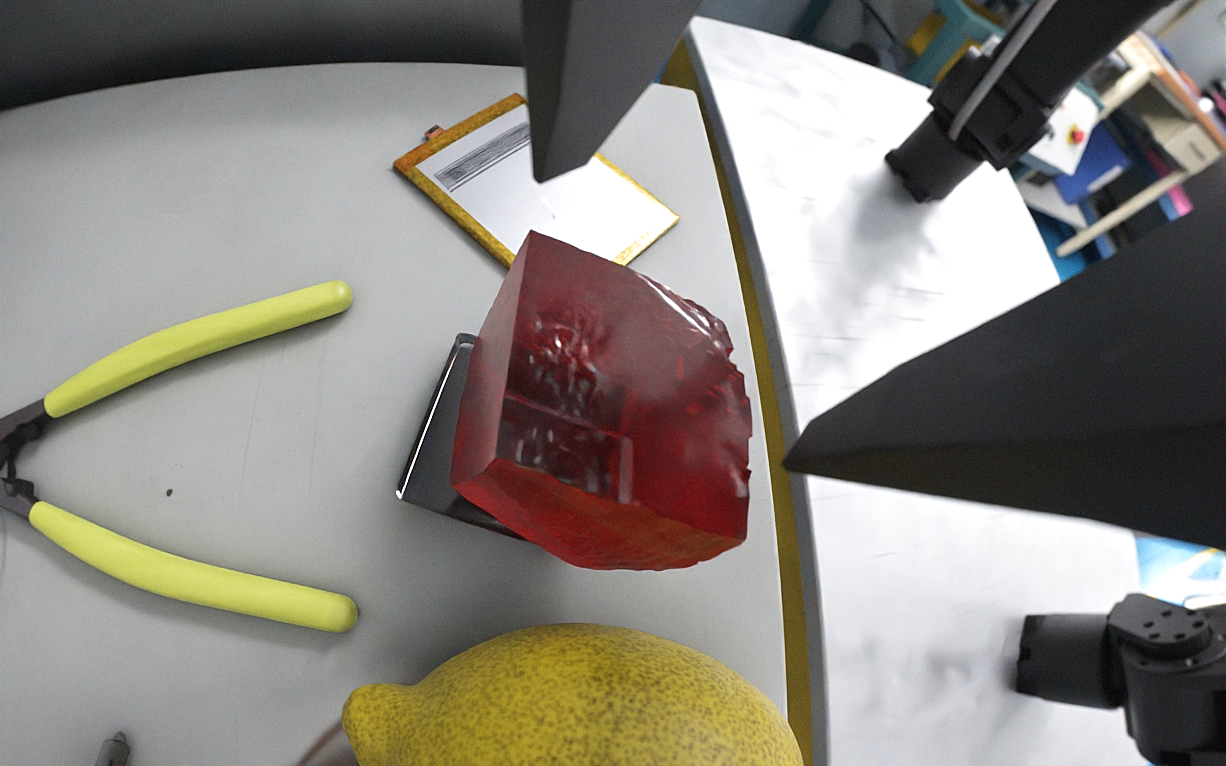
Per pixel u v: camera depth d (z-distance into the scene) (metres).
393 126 0.176
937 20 0.997
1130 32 0.131
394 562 0.126
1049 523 0.259
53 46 0.142
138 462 0.117
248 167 0.159
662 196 0.186
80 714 0.087
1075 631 0.192
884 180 0.336
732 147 0.309
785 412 0.255
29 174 0.138
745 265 0.301
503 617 0.126
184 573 0.102
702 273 0.177
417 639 0.120
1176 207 1.110
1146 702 0.126
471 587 0.127
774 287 0.272
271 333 0.136
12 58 0.136
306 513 0.125
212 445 0.125
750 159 0.308
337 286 0.139
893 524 0.235
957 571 0.233
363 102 0.179
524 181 0.172
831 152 0.332
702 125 0.208
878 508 0.237
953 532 0.241
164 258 0.140
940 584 0.228
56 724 0.083
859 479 0.051
